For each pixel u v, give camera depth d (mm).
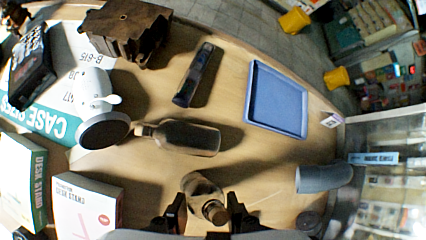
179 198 109
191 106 201
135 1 134
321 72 1990
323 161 302
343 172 187
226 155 211
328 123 307
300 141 272
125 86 173
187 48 209
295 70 1682
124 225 149
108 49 145
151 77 186
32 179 83
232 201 102
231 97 224
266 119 240
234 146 217
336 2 2337
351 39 1714
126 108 171
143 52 166
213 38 227
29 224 60
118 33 125
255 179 224
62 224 87
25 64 84
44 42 100
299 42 1863
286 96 266
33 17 91
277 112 251
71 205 99
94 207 110
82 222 100
